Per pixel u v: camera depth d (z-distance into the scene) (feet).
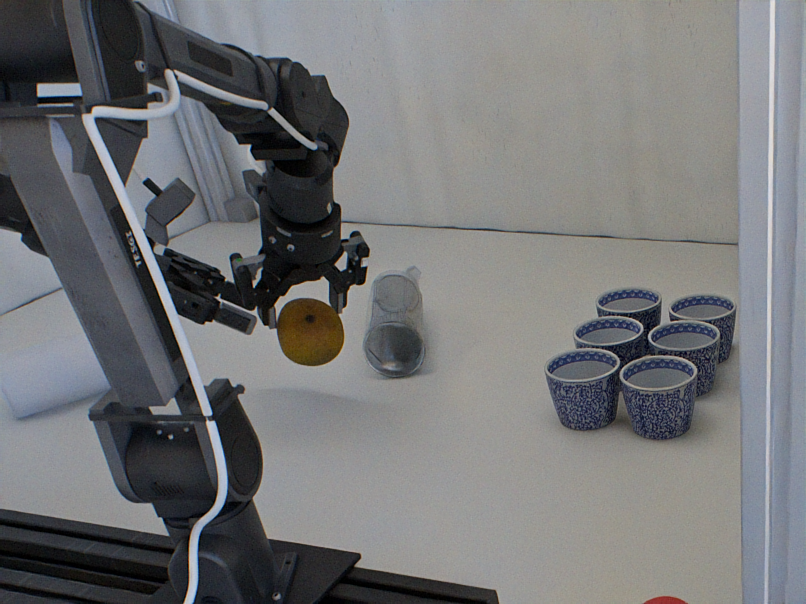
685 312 3.985
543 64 4.901
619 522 3.010
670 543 2.904
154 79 2.127
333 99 3.052
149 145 5.457
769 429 1.532
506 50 4.936
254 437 2.374
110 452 2.222
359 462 3.397
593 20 4.712
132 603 2.571
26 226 3.108
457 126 5.249
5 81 1.921
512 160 5.261
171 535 2.363
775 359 1.487
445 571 2.841
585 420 3.468
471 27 4.911
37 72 1.876
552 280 4.808
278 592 2.521
